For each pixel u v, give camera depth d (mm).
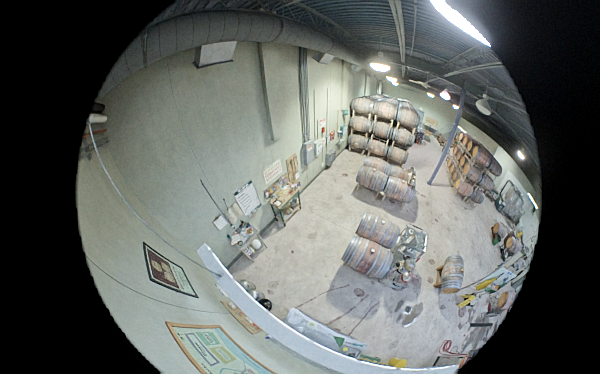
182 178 1488
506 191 2467
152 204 1119
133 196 778
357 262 2337
